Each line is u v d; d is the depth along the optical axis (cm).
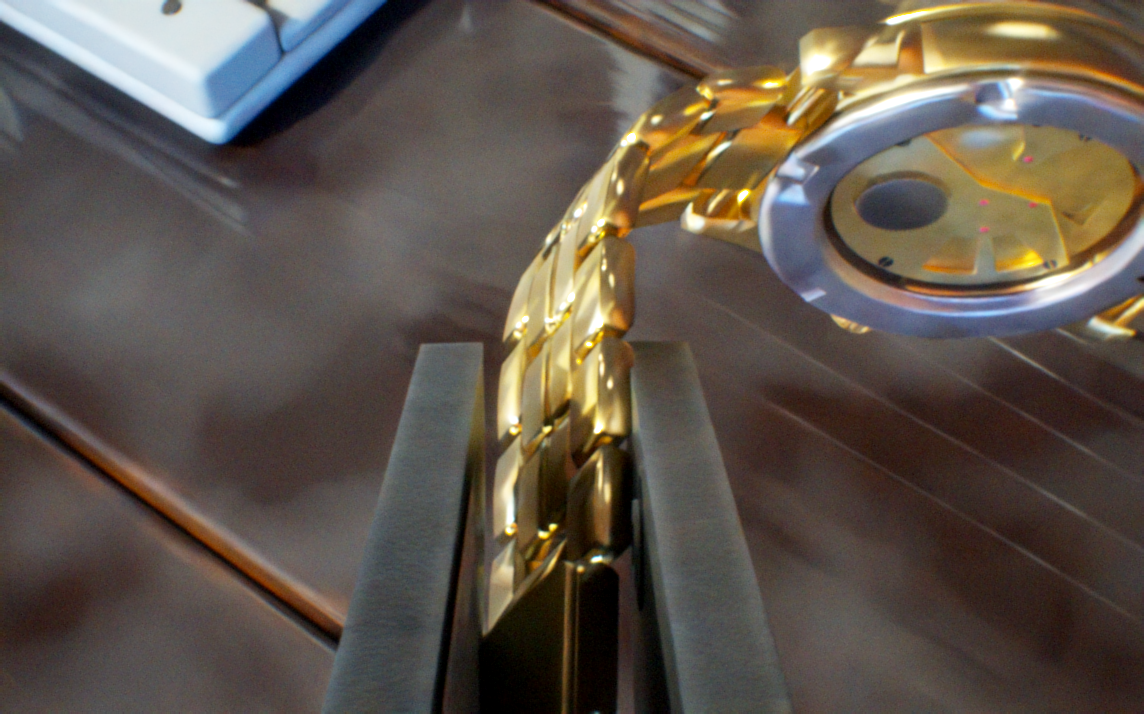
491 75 44.8
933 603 36.1
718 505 11.4
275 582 38.0
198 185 43.7
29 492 39.5
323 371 40.5
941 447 38.0
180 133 44.7
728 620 9.6
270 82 43.9
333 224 42.7
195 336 41.3
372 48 45.6
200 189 43.7
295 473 39.1
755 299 40.4
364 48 45.7
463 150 43.5
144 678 36.8
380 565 10.4
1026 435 38.0
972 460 37.8
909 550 36.8
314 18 43.9
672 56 44.9
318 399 40.1
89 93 45.8
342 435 39.5
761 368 39.5
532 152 43.3
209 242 42.8
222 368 40.8
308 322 41.2
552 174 42.9
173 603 37.7
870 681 35.3
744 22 45.0
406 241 42.2
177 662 36.9
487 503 38.3
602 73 44.5
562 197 42.5
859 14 44.8
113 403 40.5
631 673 35.9
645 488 12.2
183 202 43.5
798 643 35.9
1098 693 34.7
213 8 43.0
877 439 38.2
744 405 39.0
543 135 43.6
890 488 37.6
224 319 41.5
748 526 37.4
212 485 39.1
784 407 38.9
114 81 44.7
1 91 46.1
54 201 43.9
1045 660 35.2
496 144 43.5
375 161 43.6
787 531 37.3
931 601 36.1
